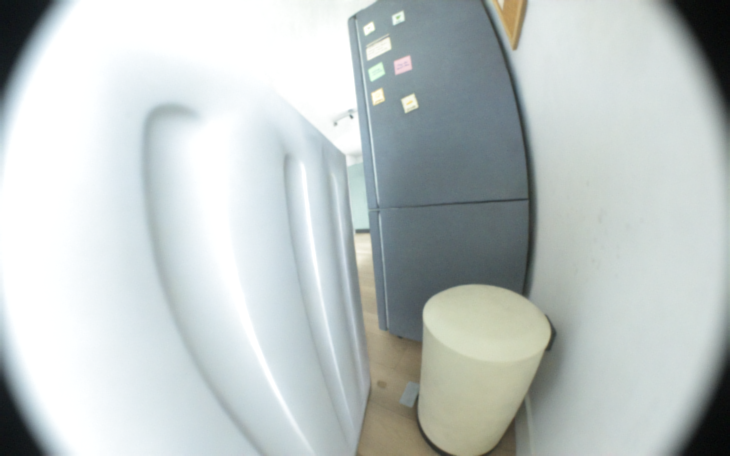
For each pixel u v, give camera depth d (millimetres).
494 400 217
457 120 522
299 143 239
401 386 565
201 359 84
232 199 127
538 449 176
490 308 311
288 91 1996
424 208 656
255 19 874
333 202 380
